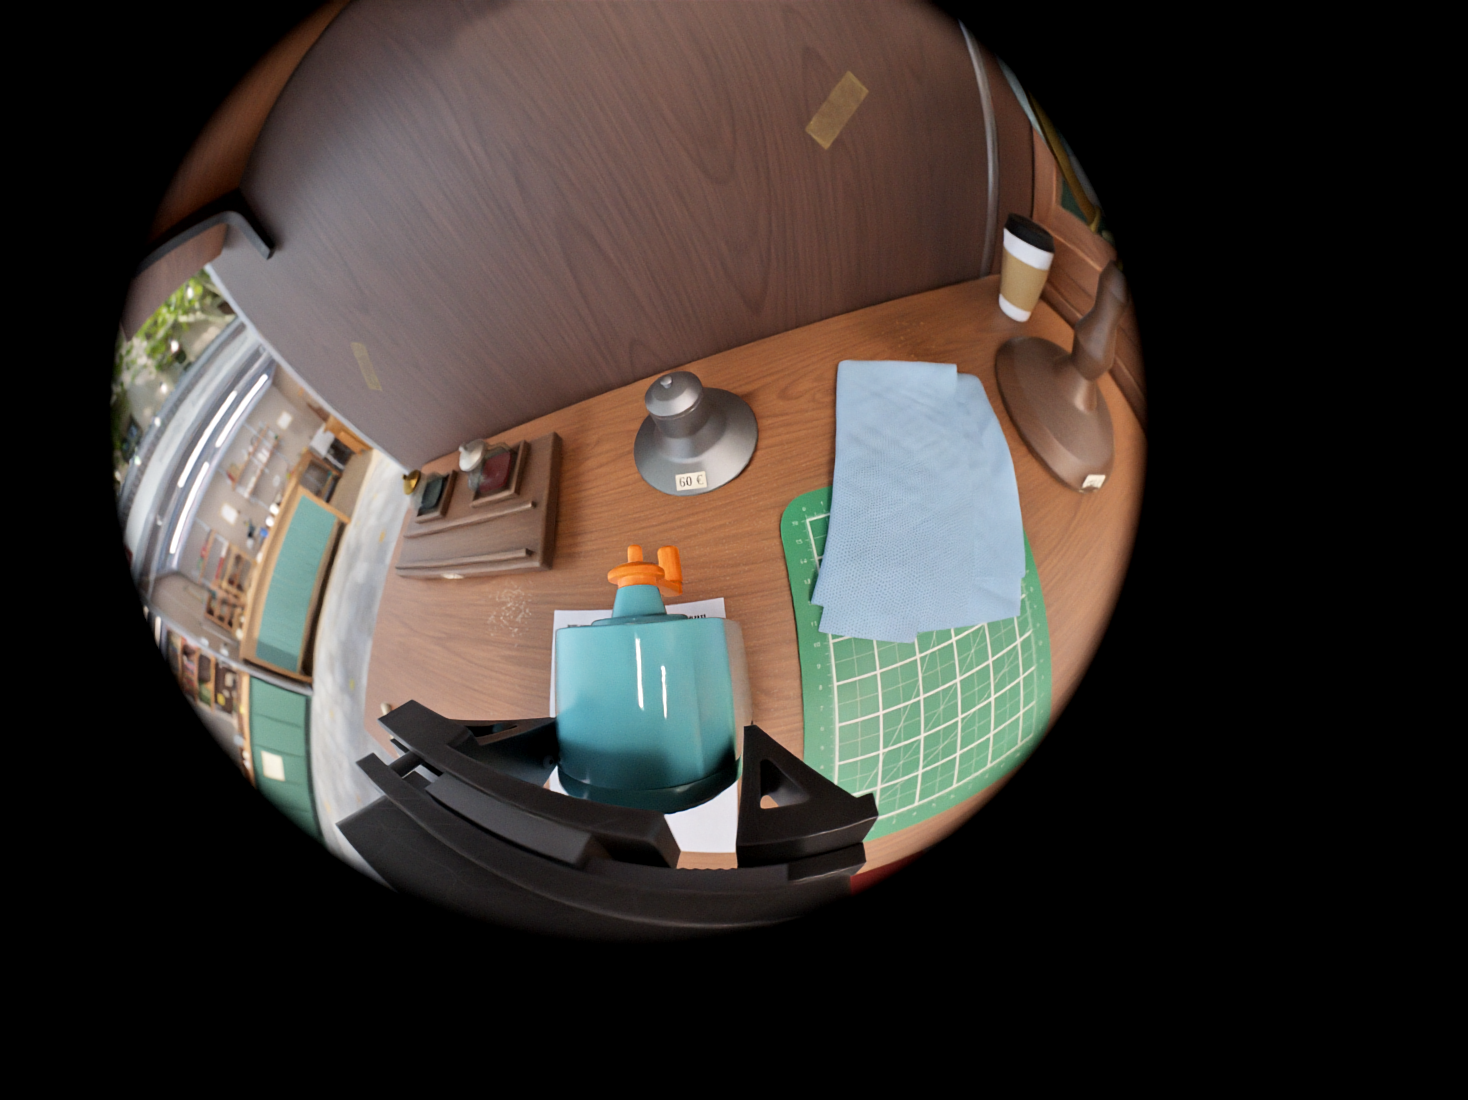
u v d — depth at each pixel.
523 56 0.095
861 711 0.078
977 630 0.063
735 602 0.154
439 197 0.170
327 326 0.238
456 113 0.120
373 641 0.245
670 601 0.172
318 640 1.501
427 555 0.263
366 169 0.131
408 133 0.121
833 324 0.248
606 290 0.250
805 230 0.198
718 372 0.277
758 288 0.245
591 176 0.175
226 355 1.142
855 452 0.160
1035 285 0.082
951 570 0.090
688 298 0.256
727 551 0.177
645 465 0.239
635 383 0.321
